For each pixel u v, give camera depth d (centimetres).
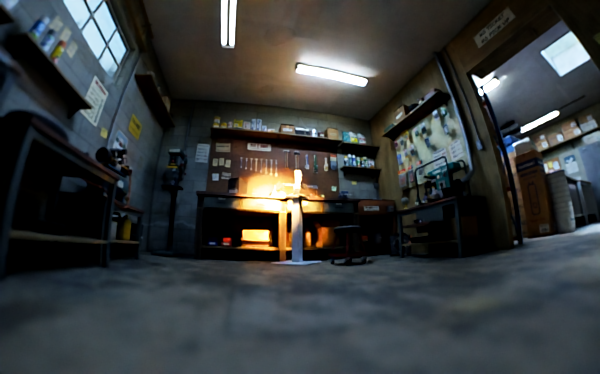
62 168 104.3
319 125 436.9
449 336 36.7
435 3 185.6
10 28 55.4
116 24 166.8
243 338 46.8
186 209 340.3
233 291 100.2
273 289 109.2
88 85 142.8
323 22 239.0
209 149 375.1
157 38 242.7
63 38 97.2
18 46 63.2
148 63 256.4
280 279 142.3
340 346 42.1
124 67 203.3
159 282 100.9
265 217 362.3
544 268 63.7
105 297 58.2
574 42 180.9
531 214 219.2
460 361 26.0
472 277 88.1
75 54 115.5
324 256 369.9
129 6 159.0
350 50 282.6
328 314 66.6
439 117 270.4
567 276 44.4
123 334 36.6
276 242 348.9
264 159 390.8
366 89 366.5
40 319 28.3
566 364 13.9
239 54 292.0
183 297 79.3
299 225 273.9
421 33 234.2
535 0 107.8
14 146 67.0
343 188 411.6
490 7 160.0
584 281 35.1
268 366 34.0
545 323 25.8
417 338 39.9
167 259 223.9
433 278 105.5
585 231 137.4
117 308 51.5
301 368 33.4
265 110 419.4
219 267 196.3
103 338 31.9
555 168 359.0
